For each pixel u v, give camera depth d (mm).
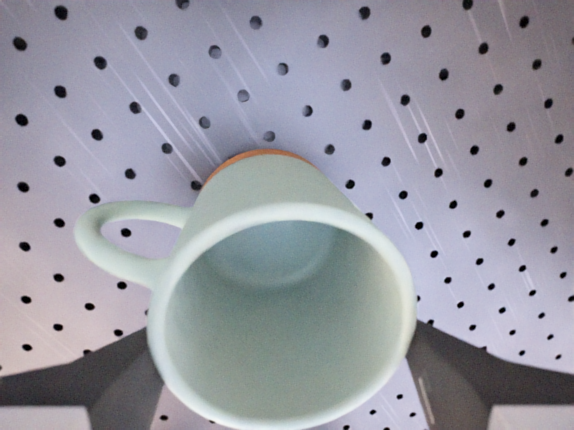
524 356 267
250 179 121
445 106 192
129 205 143
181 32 164
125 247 197
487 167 208
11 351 210
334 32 172
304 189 106
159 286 93
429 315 242
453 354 93
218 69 172
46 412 68
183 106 175
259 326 164
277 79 177
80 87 167
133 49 164
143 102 172
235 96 177
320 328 155
